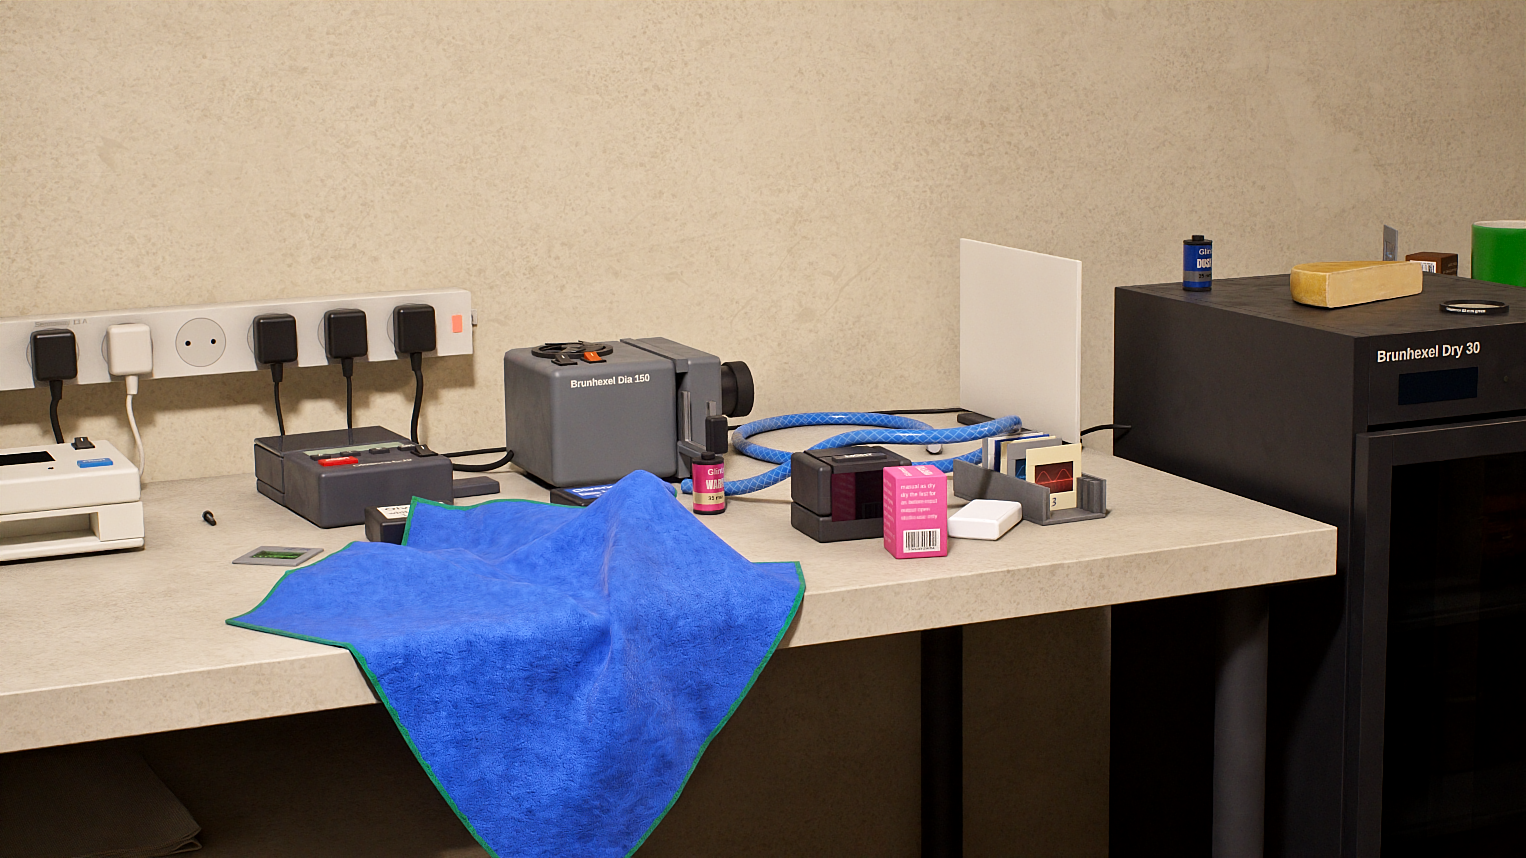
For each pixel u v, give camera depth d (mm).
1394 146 2613
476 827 1652
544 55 2223
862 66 2351
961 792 2431
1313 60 2555
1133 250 2503
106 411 2116
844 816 2468
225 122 2119
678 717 1705
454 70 2192
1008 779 2540
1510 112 2667
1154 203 2504
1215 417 2091
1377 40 2583
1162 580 1851
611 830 1688
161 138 2099
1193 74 2500
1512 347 1976
